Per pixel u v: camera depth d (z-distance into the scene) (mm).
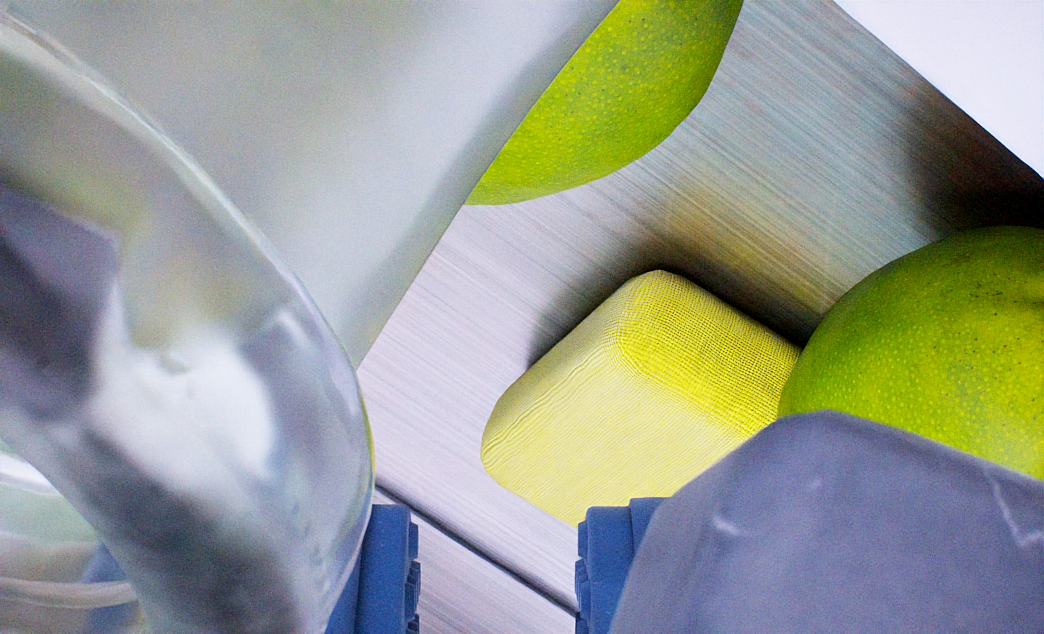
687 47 304
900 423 344
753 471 68
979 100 274
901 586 66
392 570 188
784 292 416
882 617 66
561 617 546
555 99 301
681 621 68
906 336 346
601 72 300
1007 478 69
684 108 315
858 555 66
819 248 402
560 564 533
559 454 443
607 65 299
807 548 66
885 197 384
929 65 273
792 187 391
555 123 304
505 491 515
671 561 73
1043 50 275
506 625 539
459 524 536
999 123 276
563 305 446
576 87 300
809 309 417
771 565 66
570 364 427
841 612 66
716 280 421
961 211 379
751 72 371
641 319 412
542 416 439
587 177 320
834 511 67
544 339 458
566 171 314
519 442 448
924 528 67
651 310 413
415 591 193
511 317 457
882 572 66
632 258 425
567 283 440
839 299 374
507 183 315
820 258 404
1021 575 67
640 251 422
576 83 300
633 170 404
